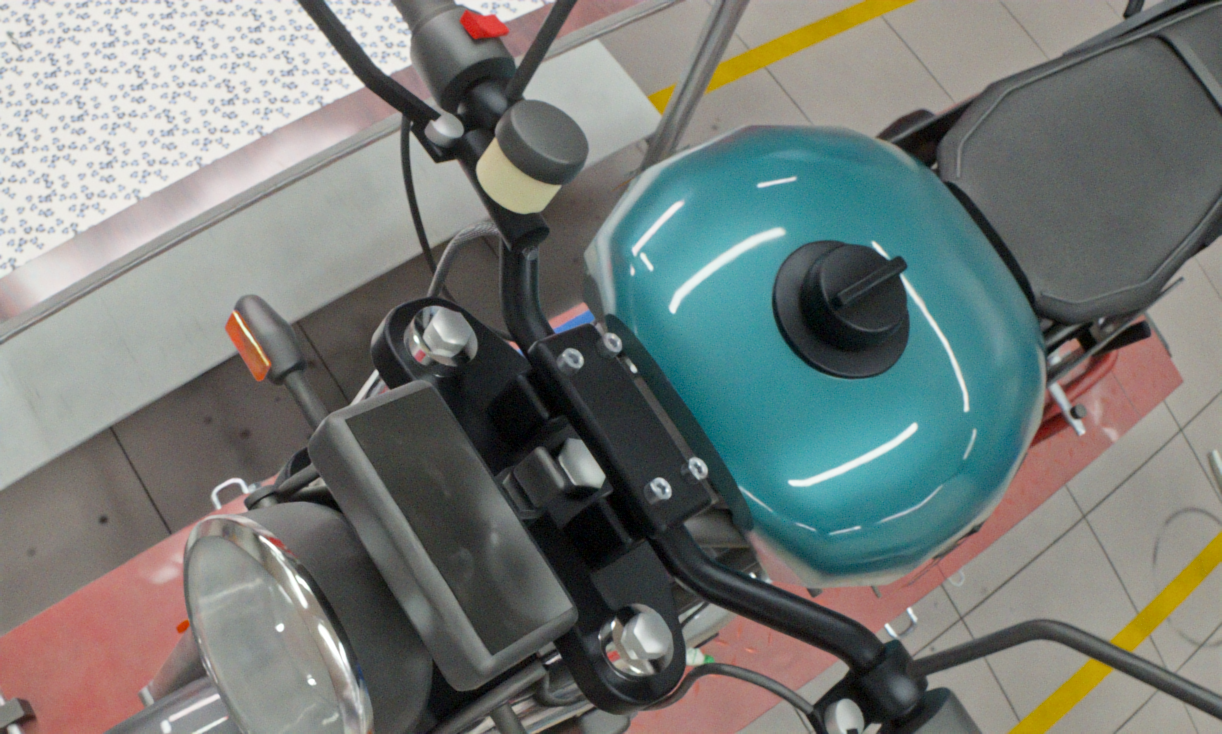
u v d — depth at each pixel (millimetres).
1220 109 700
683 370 621
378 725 541
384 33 1355
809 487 596
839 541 606
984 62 2303
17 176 1315
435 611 479
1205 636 2004
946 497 606
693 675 493
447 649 482
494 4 1365
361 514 497
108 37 1359
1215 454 2071
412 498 487
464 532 490
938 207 665
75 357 1896
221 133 1324
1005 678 1995
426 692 570
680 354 620
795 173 636
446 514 490
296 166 1322
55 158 1320
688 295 615
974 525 654
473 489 502
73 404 1878
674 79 2273
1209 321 2162
